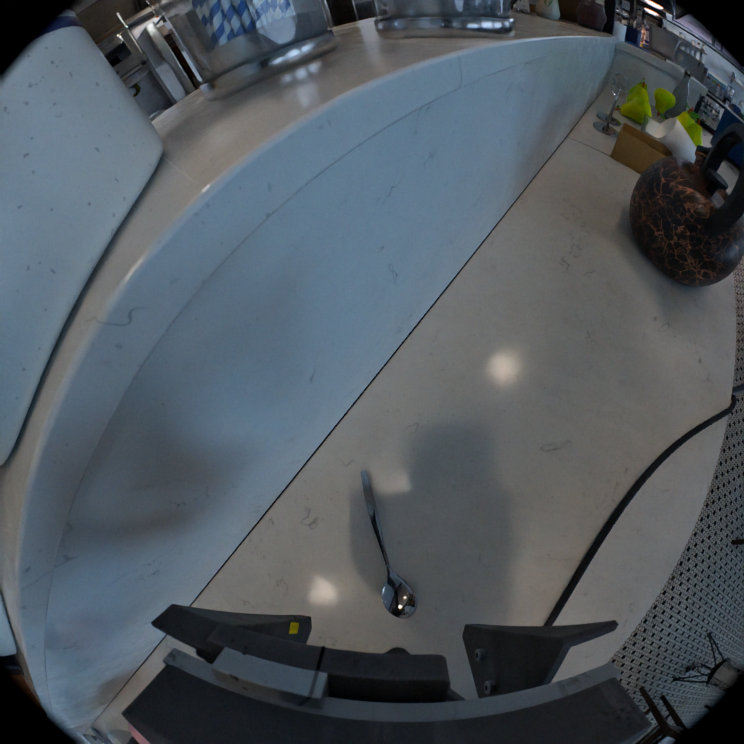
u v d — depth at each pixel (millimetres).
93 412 53
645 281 234
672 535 148
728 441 723
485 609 175
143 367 75
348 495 231
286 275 107
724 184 103
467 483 216
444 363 253
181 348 85
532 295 258
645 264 240
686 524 146
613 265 249
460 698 139
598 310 237
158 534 120
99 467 72
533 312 252
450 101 105
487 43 73
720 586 451
